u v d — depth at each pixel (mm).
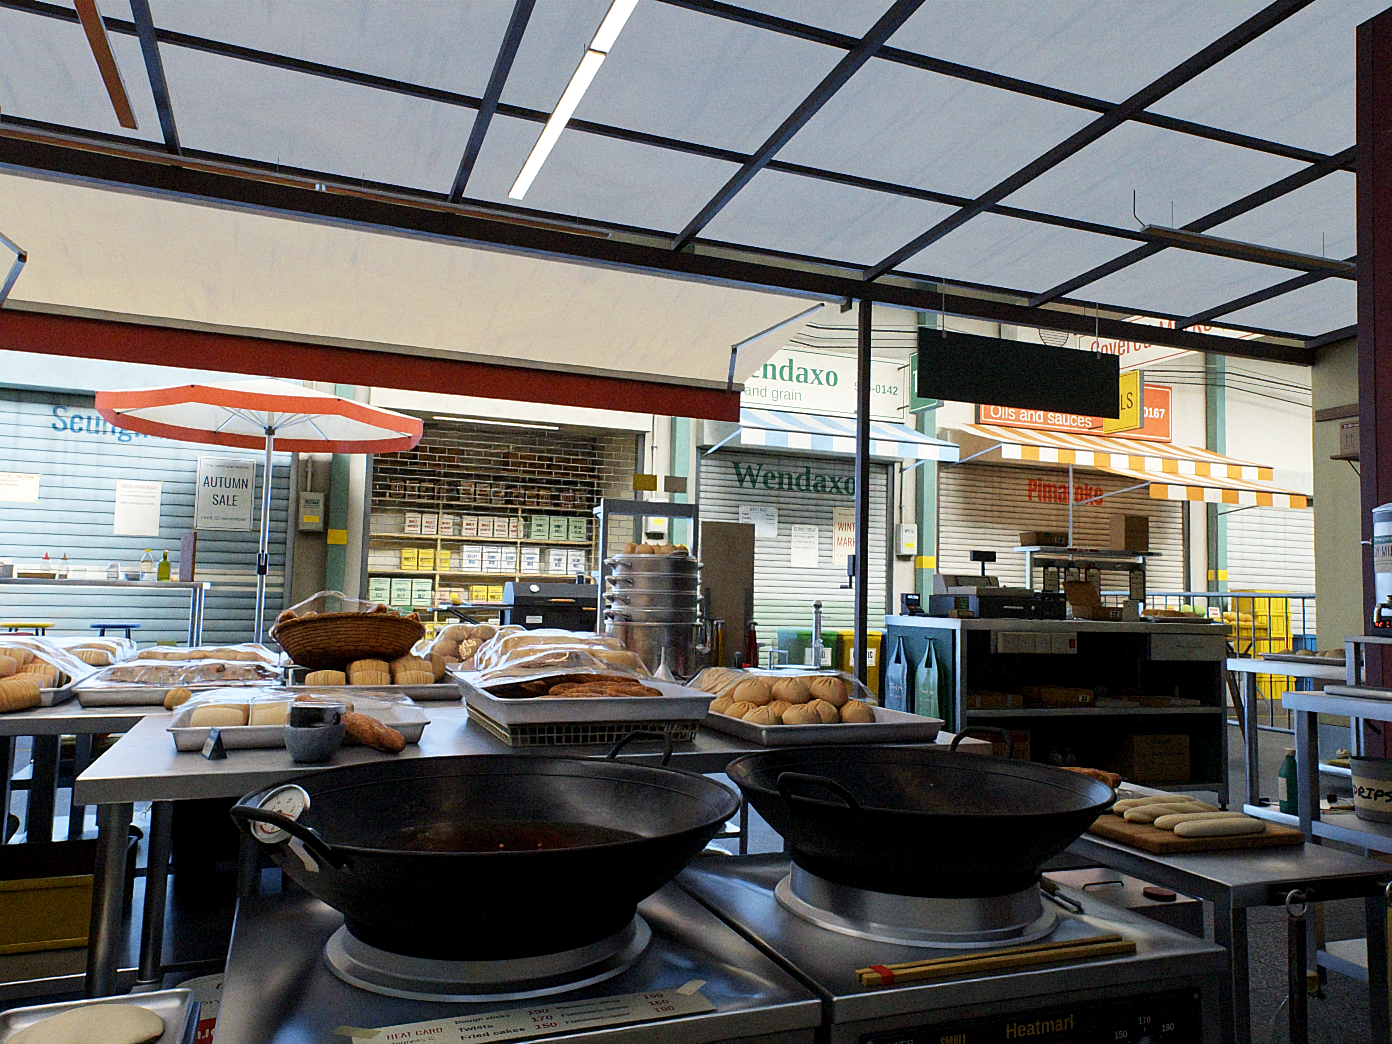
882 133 3910
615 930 1193
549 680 2066
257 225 4435
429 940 1111
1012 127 3869
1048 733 5286
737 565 3574
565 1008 1060
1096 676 5426
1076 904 1461
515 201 4512
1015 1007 1211
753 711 1941
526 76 3537
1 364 7465
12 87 3670
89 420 7865
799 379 10031
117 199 4219
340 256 4716
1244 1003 1391
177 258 4662
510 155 4096
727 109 3740
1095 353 5527
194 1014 1360
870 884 1328
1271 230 4821
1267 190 4295
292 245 4604
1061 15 3201
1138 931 1374
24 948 2155
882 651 9122
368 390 8579
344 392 8354
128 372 7759
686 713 1839
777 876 1581
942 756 1732
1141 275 5380
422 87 3601
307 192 4227
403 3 3153
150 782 1434
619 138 3892
